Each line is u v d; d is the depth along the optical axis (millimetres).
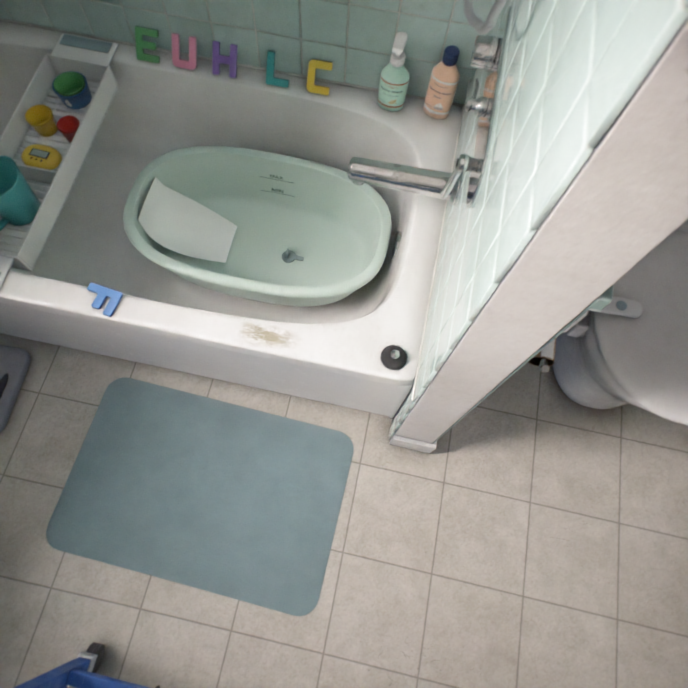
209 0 1286
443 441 1541
